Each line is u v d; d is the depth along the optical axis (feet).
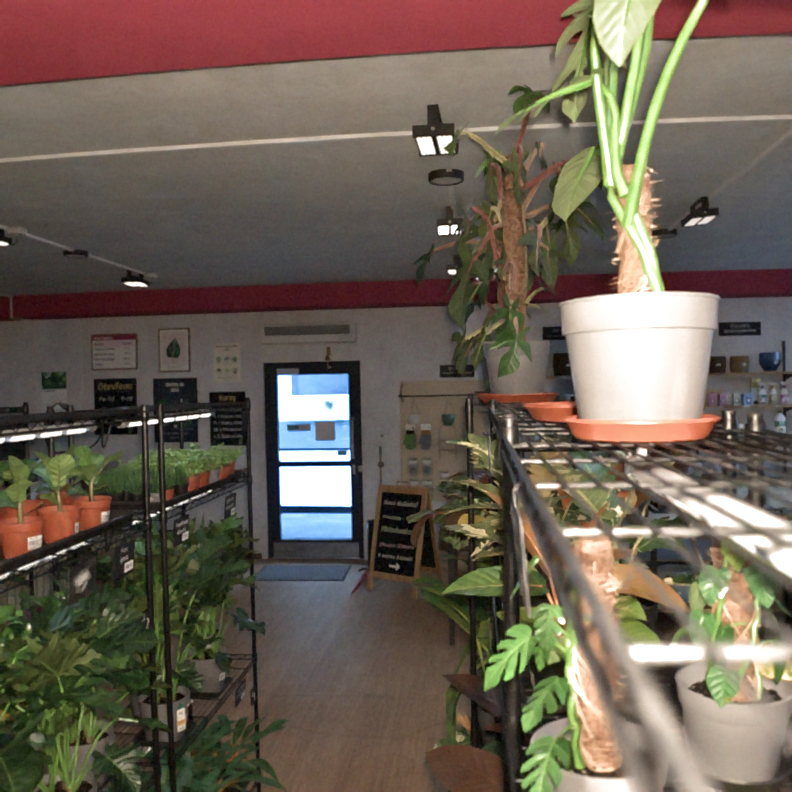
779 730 0.441
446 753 5.211
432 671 15.575
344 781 11.229
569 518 5.486
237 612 9.296
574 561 0.877
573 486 1.611
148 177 11.749
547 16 5.255
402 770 11.529
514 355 6.951
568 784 2.046
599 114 2.650
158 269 20.911
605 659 0.668
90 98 8.448
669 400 2.501
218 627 10.422
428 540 21.960
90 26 5.226
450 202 13.887
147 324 26.511
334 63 7.721
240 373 26.161
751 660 0.599
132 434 26.584
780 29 5.447
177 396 26.370
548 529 1.110
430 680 15.098
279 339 25.397
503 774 5.014
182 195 12.923
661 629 17.801
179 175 11.693
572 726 2.137
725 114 9.368
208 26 5.298
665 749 0.428
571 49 7.474
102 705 5.834
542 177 7.671
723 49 7.475
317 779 11.299
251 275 22.490
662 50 7.503
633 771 0.526
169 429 26.419
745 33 5.518
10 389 27.111
